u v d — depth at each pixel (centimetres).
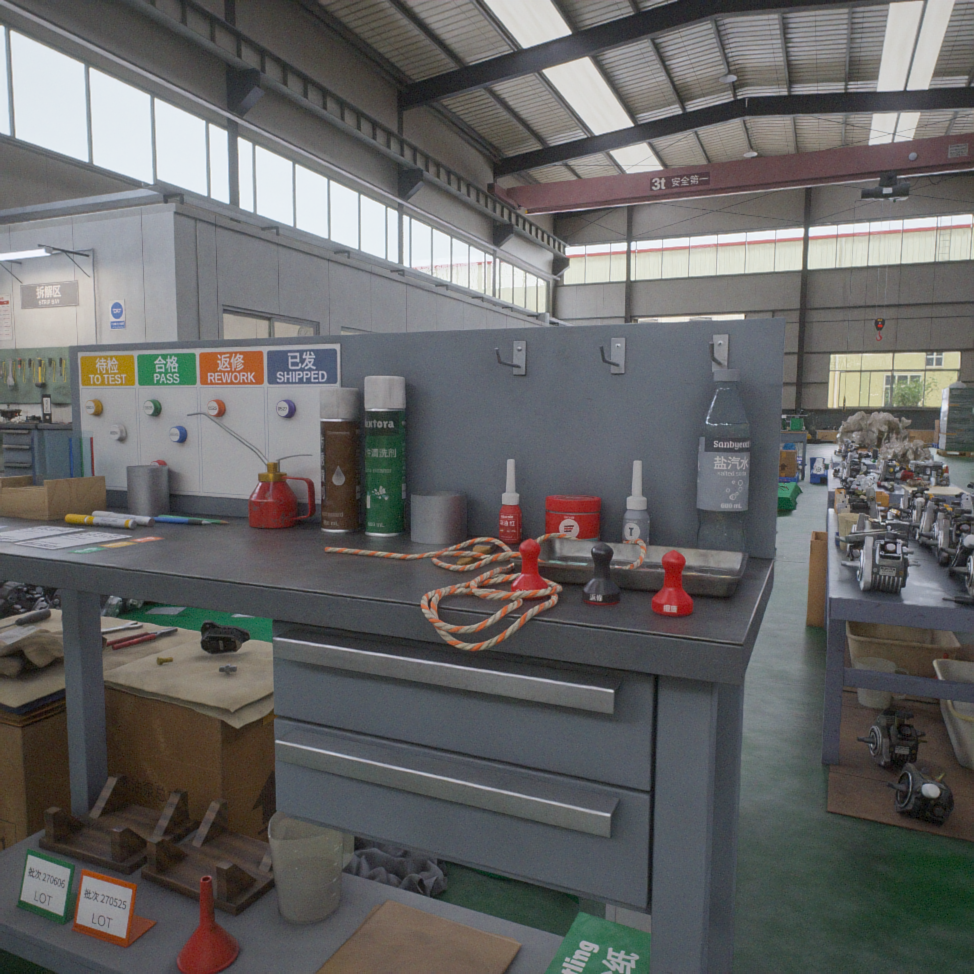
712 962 103.9
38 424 733.1
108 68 1152.0
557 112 2176.7
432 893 152.0
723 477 96.5
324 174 1656.5
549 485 114.2
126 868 131.5
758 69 1995.1
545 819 75.0
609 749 75.3
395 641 84.2
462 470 119.8
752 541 103.3
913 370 2572.6
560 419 112.6
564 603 78.1
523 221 2568.9
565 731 77.0
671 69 1973.0
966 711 255.3
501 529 113.0
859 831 183.1
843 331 2644.1
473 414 118.2
